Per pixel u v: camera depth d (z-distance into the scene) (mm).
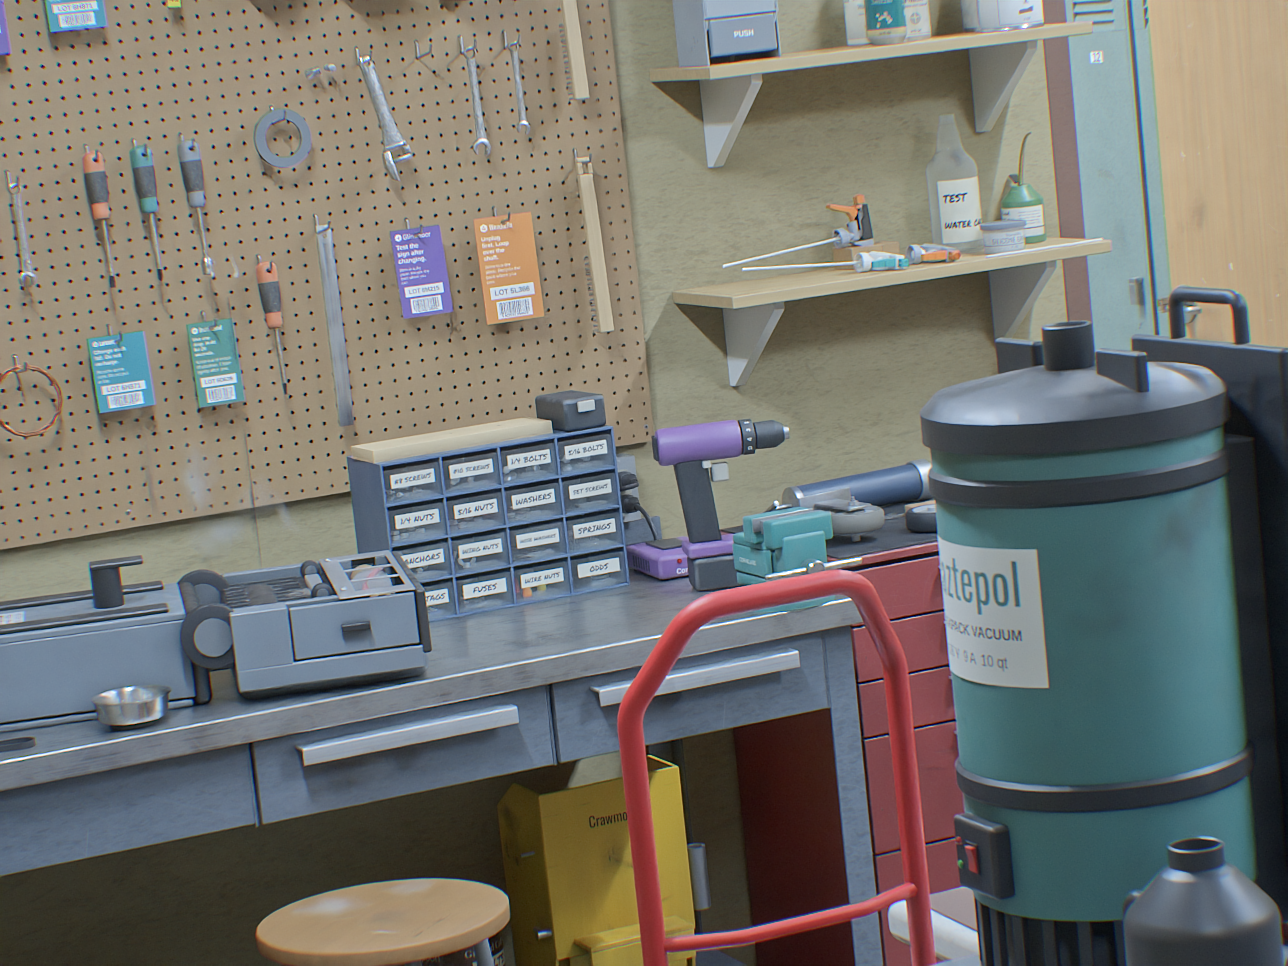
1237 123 7003
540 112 5464
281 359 5264
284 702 4625
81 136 5156
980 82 5787
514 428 5171
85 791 4521
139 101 5189
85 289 5180
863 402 5784
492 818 5568
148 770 4554
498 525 5146
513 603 5165
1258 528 2941
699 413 5658
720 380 5668
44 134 5132
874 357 5785
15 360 5140
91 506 5215
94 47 5152
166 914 5350
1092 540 2822
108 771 4531
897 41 5526
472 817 5553
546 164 5476
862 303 5767
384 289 5381
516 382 5489
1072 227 5924
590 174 5468
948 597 2935
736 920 5772
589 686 4805
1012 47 5673
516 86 5401
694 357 5645
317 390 5349
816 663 4953
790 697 4940
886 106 5752
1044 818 2878
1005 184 5861
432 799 5520
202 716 4590
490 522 5159
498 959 5402
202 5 5216
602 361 5549
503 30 5427
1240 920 2621
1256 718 2958
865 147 5742
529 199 5470
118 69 5171
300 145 5257
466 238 5431
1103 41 7864
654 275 5601
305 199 5313
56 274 5159
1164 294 7794
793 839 5560
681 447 5089
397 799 5495
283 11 5271
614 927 5366
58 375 5175
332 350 5317
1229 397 2957
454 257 5425
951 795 5380
